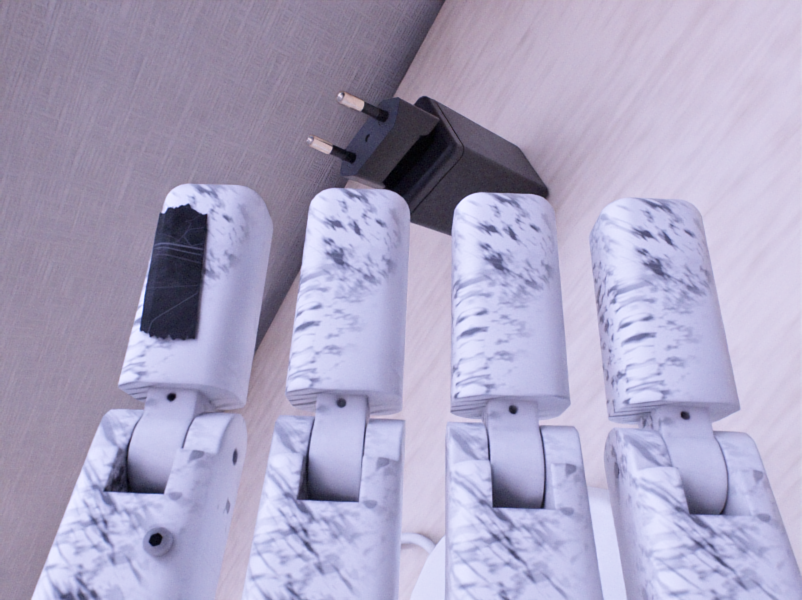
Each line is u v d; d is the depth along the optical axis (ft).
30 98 0.791
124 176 0.918
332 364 0.221
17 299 0.949
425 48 0.982
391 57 1.027
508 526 0.190
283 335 1.162
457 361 0.229
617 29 0.723
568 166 0.745
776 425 0.539
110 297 1.033
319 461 0.210
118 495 0.195
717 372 0.221
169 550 0.184
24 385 1.051
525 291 0.235
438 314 0.869
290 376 0.224
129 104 0.859
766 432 0.544
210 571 0.202
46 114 0.812
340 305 0.232
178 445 0.212
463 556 0.186
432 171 0.644
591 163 0.721
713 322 0.230
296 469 0.201
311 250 0.245
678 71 0.658
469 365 0.224
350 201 0.253
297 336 0.230
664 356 0.223
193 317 0.228
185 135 0.928
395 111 0.610
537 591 0.178
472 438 0.215
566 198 0.740
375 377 0.220
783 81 0.578
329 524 0.190
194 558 0.188
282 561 0.183
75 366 1.081
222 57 0.885
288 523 0.190
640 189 0.670
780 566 0.183
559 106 0.768
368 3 0.948
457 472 0.204
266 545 0.186
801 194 0.553
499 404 0.223
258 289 0.258
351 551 0.185
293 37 0.920
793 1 0.582
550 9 0.803
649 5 0.696
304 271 0.243
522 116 0.811
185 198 0.253
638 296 0.235
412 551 0.836
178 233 0.244
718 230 0.602
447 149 0.629
